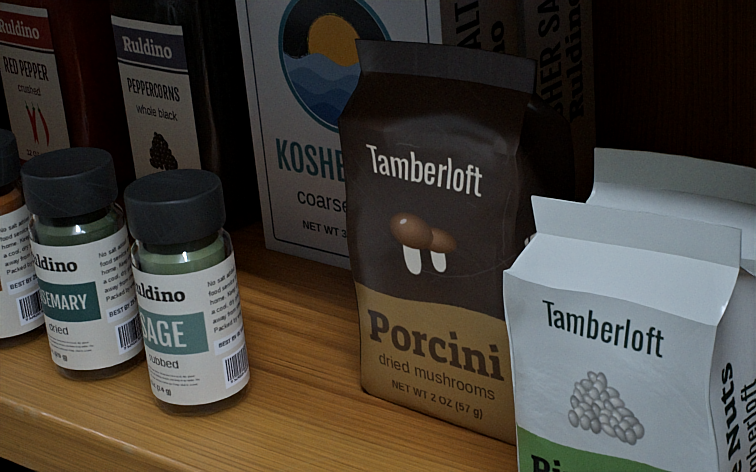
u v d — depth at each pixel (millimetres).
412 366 679
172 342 689
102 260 725
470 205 624
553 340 552
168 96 886
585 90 861
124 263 738
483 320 640
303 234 859
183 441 686
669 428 529
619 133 928
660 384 524
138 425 704
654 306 518
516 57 607
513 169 602
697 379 514
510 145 601
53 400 734
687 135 899
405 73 651
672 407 525
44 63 946
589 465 559
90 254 721
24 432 738
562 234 554
